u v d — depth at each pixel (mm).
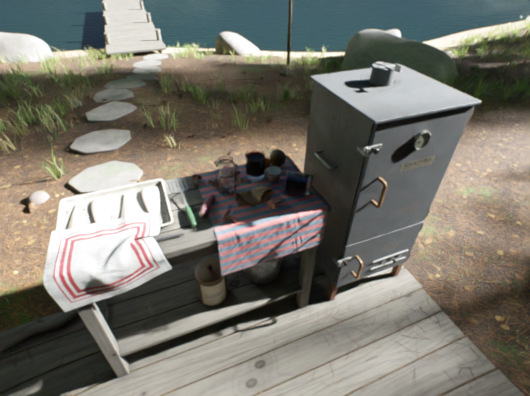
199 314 1408
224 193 1270
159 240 1058
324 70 5501
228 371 1379
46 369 1381
